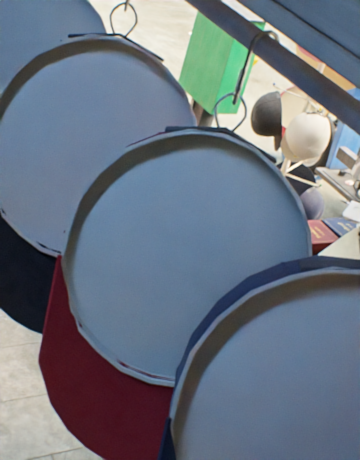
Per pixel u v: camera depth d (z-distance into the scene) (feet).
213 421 1.810
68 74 2.488
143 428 2.307
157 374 2.307
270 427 1.814
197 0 2.103
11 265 2.629
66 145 2.542
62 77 2.489
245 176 2.126
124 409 2.299
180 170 2.127
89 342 2.240
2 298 2.647
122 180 2.143
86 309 2.249
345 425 1.816
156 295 2.222
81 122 2.521
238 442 1.827
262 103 12.661
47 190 2.596
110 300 2.234
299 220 2.151
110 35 2.433
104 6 25.771
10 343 12.384
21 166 2.559
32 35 2.870
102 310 2.247
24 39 2.874
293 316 1.754
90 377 2.269
